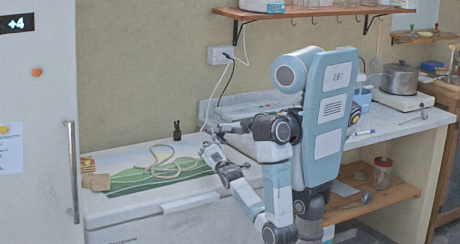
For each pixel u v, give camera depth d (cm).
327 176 207.7
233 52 286.6
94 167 232.7
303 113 192.3
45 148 174.9
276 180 191.2
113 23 250.9
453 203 356.3
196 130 295.5
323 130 199.0
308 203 207.2
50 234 185.1
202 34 279.2
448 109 330.4
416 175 338.8
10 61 159.8
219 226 237.0
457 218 393.3
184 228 226.8
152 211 214.8
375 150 363.2
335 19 325.7
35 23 160.5
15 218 176.0
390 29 355.2
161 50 269.2
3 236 175.3
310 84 186.9
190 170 240.8
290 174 194.0
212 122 287.1
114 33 252.8
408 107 315.8
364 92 323.7
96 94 257.4
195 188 226.0
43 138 173.4
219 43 286.4
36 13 159.7
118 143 272.0
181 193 221.5
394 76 321.5
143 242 217.5
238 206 239.4
